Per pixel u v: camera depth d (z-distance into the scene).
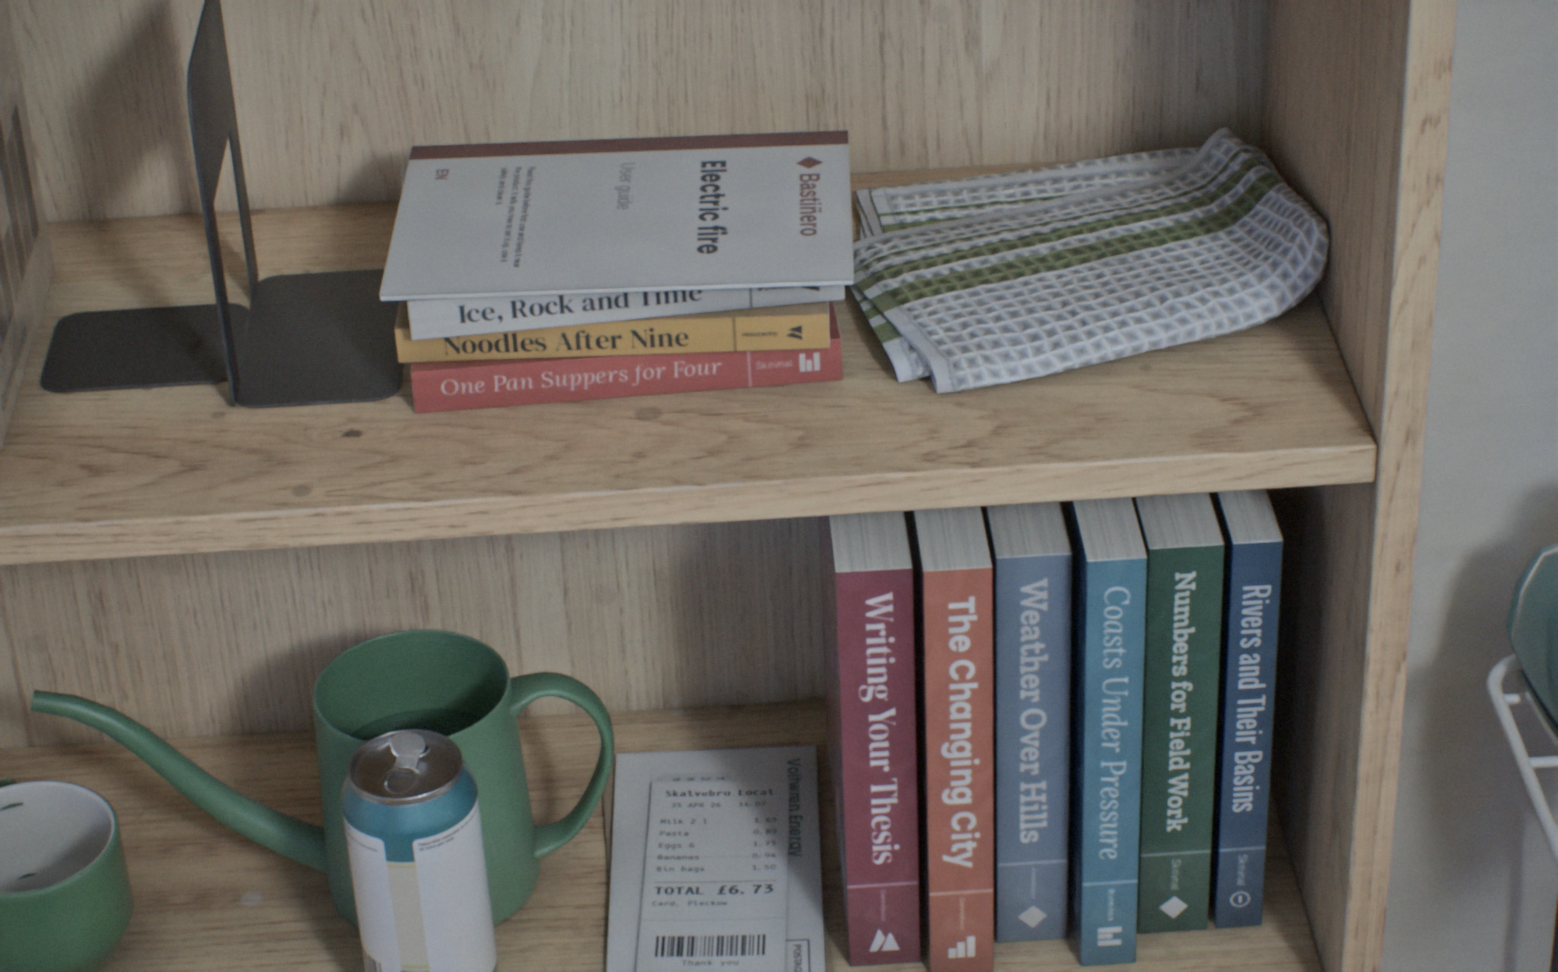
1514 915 1.967
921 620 1.518
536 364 1.451
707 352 1.454
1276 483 1.410
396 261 1.451
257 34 1.589
